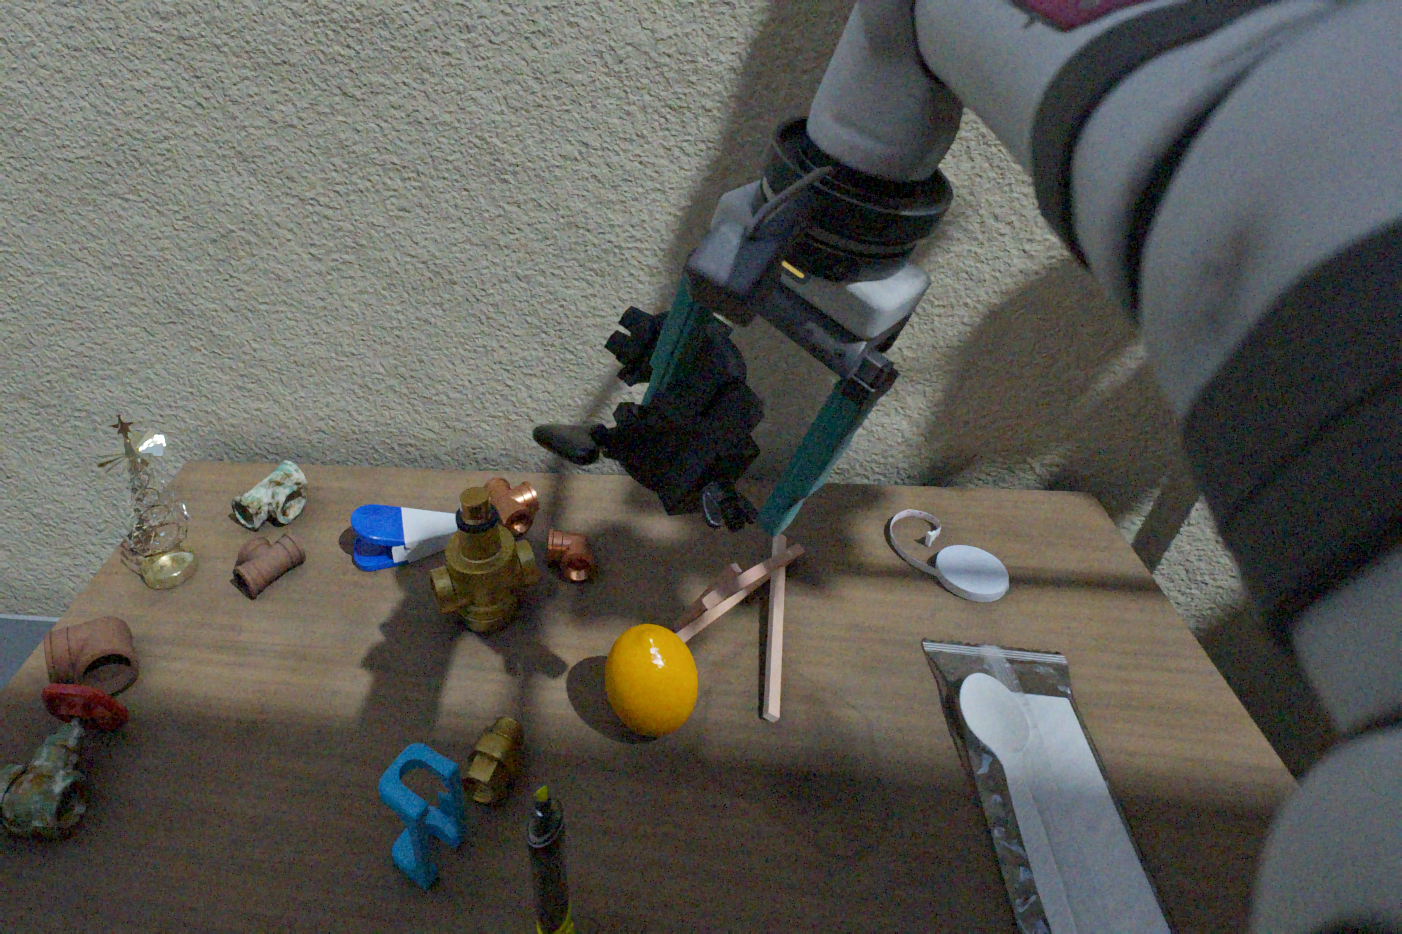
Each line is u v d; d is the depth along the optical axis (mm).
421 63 653
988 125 180
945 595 626
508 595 622
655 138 654
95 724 560
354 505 762
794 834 478
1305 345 82
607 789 509
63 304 805
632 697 505
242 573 657
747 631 608
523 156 675
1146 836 465
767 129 639
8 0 676
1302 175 86
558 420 787
